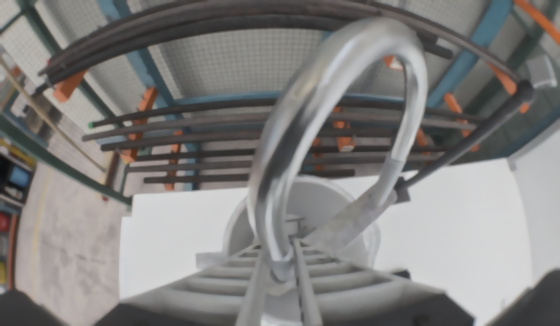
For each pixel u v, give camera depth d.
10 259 0.690
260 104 0.580
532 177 0.272
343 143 0.541
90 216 1.045
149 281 0.293
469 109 0.872
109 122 0.574
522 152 0.311
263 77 0.878
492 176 0.370
